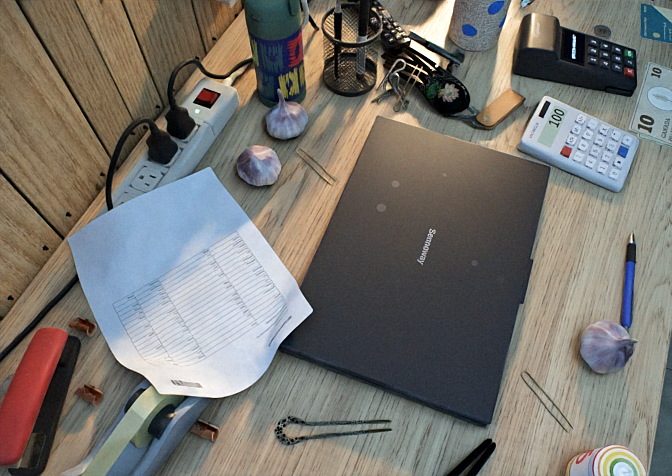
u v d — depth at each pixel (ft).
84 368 1.946
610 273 2.141
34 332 2.008
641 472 1.567
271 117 2.358
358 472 1.790
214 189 2.310
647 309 2.070
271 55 2.228
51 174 2.024
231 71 2.588
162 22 2.303
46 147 1.950
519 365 1.964
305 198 2.296
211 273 2.126
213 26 2.685
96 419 1.863
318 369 1.952
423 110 2.531
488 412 1.794
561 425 1.861
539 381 1.937
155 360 1.924
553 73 2.573
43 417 1.839
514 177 2.242
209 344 1.991
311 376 1.940
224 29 2.792
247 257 2.160
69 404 1.886
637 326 2.037
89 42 1.956
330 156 2.401
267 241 2.197
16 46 1.676
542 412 1.885
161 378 1.758
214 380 1.904
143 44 2.241
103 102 2.145
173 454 1.812
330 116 2.509
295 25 2.152
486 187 2.217
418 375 1.851
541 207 2.176
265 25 2.097
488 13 2.511
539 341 2.007
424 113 2.523
